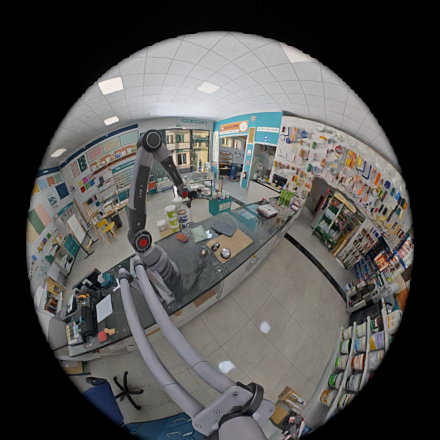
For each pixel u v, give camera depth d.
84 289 0.204
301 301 1.340
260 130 2.579
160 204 3.478
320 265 1.910
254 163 4.047
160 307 0.095
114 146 1.668
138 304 0.425
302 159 2.064
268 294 1.491
